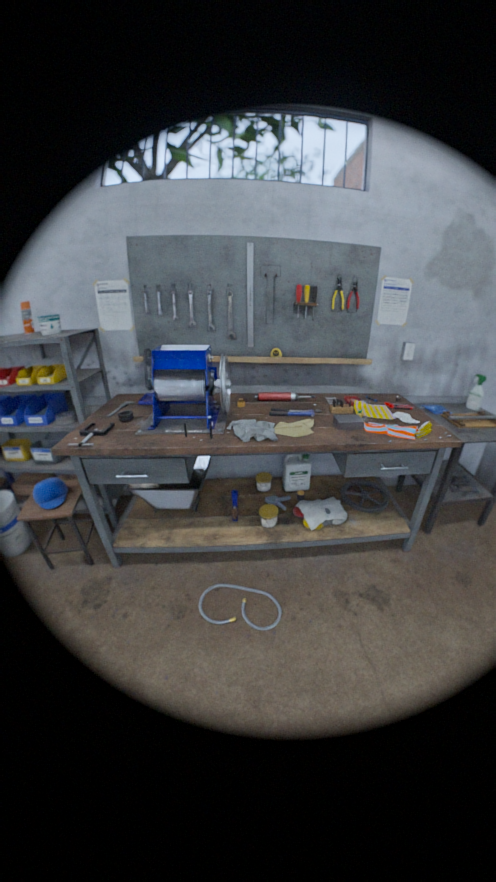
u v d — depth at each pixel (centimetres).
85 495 131.2
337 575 161.6
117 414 149.5
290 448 127.6
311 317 173.3
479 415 190.5
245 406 168.0
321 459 223.8
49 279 145.5
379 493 203.4
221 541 157.3
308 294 163.7
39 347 157.6
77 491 150.7
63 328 159.1
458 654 116.5
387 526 173.2
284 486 200.3
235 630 129.3
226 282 159.0
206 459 187.5
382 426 144.6
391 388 204.1
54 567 148.1
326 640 126.6
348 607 143.0
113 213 136.8
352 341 182.8
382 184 146.6
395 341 189.2
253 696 102.1
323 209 150.2
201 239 147.4
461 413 195.6
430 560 171.7
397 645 123.7
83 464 125.7
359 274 165.4
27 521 130.1
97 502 136.6
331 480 215.7
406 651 120.7
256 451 126.2
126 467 127.2
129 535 155.6
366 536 167.8
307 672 112.7
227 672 110.8
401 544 184.3
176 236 145.0
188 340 170.4
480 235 163.6
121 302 158.2
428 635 127.4
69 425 151.5
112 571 152.8
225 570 161.4
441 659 115.3
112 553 149.8
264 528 168.2
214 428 137.3
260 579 157.3
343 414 163.0
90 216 135.0
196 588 149.0
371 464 143.1
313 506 173.1
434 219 157.5
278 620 134.0
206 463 187.6
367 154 143.6
